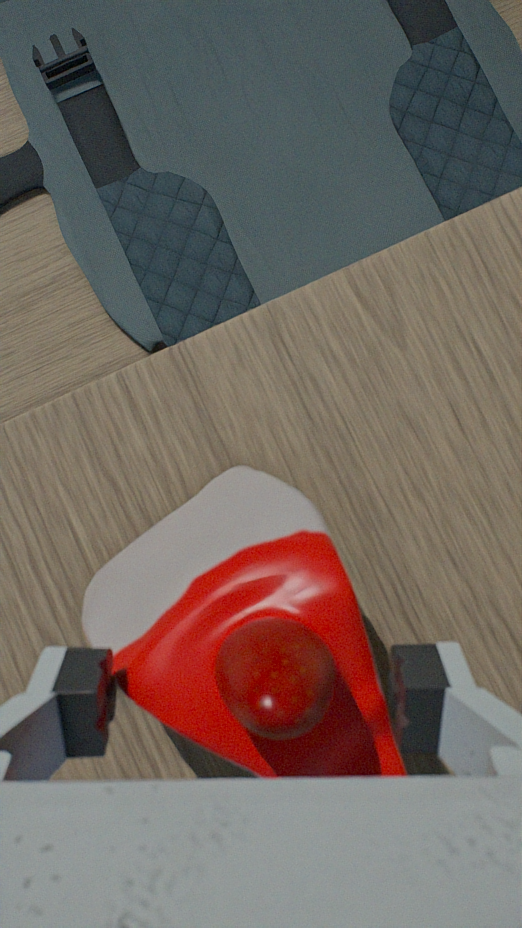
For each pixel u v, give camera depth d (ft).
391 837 0.363
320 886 0.340
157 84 1.819
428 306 0.794
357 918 0.326
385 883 0.341
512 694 0.751
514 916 0.327
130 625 0.613
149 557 0.665
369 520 0.772
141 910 0.330
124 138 1.783
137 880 0.343
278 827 0.368
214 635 0.556
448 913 0.328
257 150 1.793
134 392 0.792
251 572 0.567
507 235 0.800
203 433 0.786
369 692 0.548
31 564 0.776
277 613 0.550
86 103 1.798
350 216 1.775
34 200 1.816
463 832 0.365
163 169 1.795
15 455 0.788
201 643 0.556
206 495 0.715
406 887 0.339
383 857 0.353
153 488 0.781
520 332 0.789
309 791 0.390
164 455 0.784
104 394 0.792
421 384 0.786
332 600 0.548
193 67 1.819
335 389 0.787
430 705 0.510
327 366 0.790
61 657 0.536
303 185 1.780
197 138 1.806
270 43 1.819
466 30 1.812
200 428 0.786
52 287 1.793
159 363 0.794
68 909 0.331
